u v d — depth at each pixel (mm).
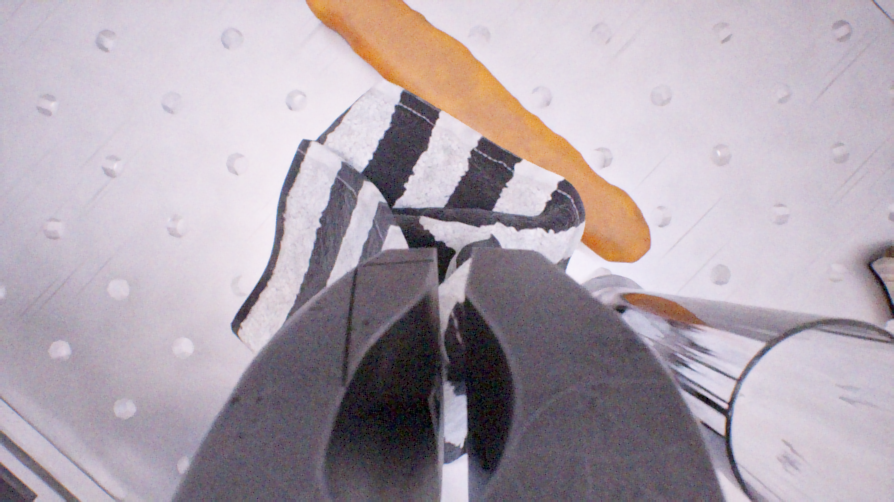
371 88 289
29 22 300
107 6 301
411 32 279
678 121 311
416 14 282
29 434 304
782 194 314
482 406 105
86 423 312
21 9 300
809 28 310
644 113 310
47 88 302
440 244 254
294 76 305
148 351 311
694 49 309
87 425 312
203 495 62
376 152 291
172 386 312
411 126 288
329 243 264
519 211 290
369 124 290
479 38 318
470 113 281
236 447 67
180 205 307
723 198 314
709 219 314
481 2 305
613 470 63
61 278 307
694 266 315
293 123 306
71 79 302
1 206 305
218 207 307
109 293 308
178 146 305
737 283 316
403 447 108
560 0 306
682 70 310
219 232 308
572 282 104
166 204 307
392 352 93
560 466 64
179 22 302
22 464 294
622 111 310
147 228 307
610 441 66
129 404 324
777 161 313
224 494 62
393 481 106
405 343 97
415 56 279
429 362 111
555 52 307
